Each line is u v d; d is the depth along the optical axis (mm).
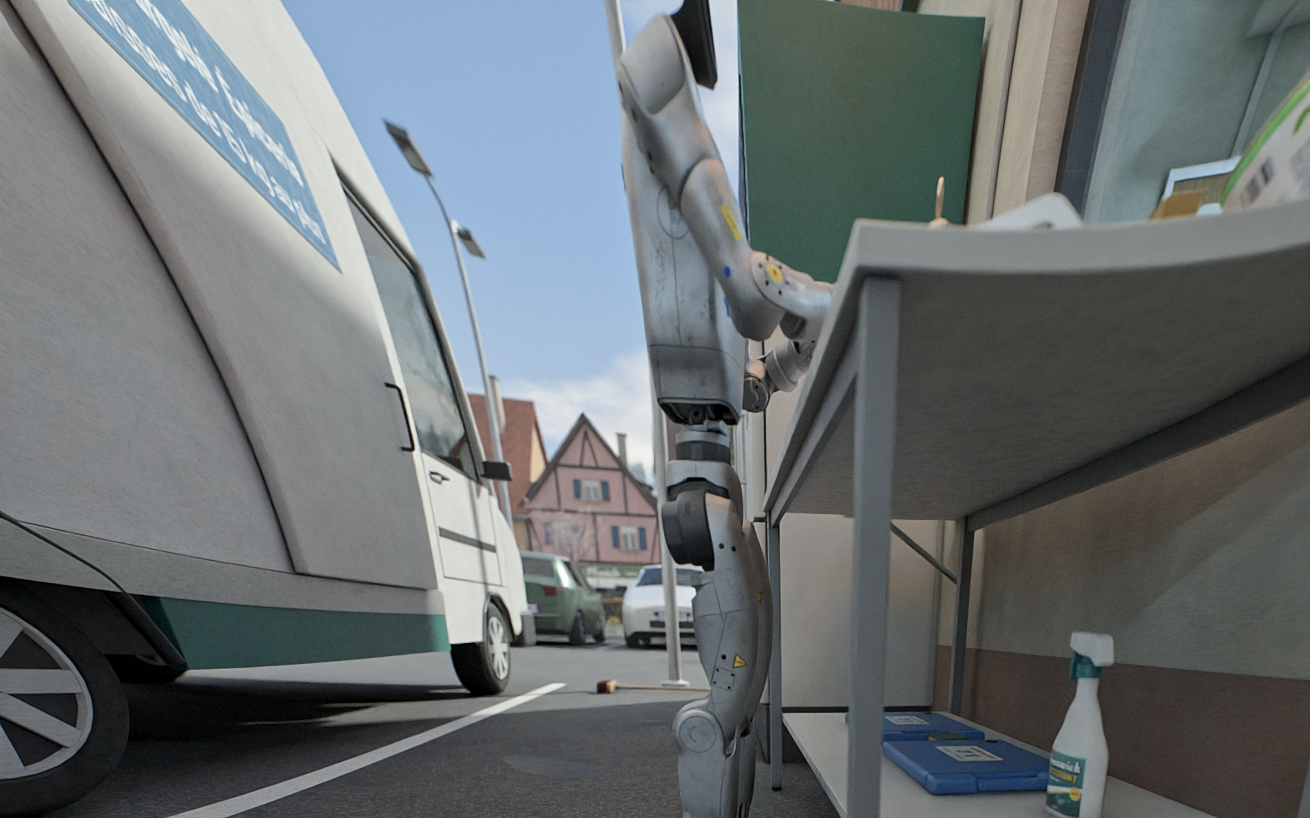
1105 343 859
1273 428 1103
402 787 2263
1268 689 1090
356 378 3073
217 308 2439
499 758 2736
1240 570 1148
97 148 2347
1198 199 799
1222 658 1184
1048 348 863
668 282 1033
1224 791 1181
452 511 4117
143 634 2043
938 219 964
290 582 2547
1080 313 780
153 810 1979
